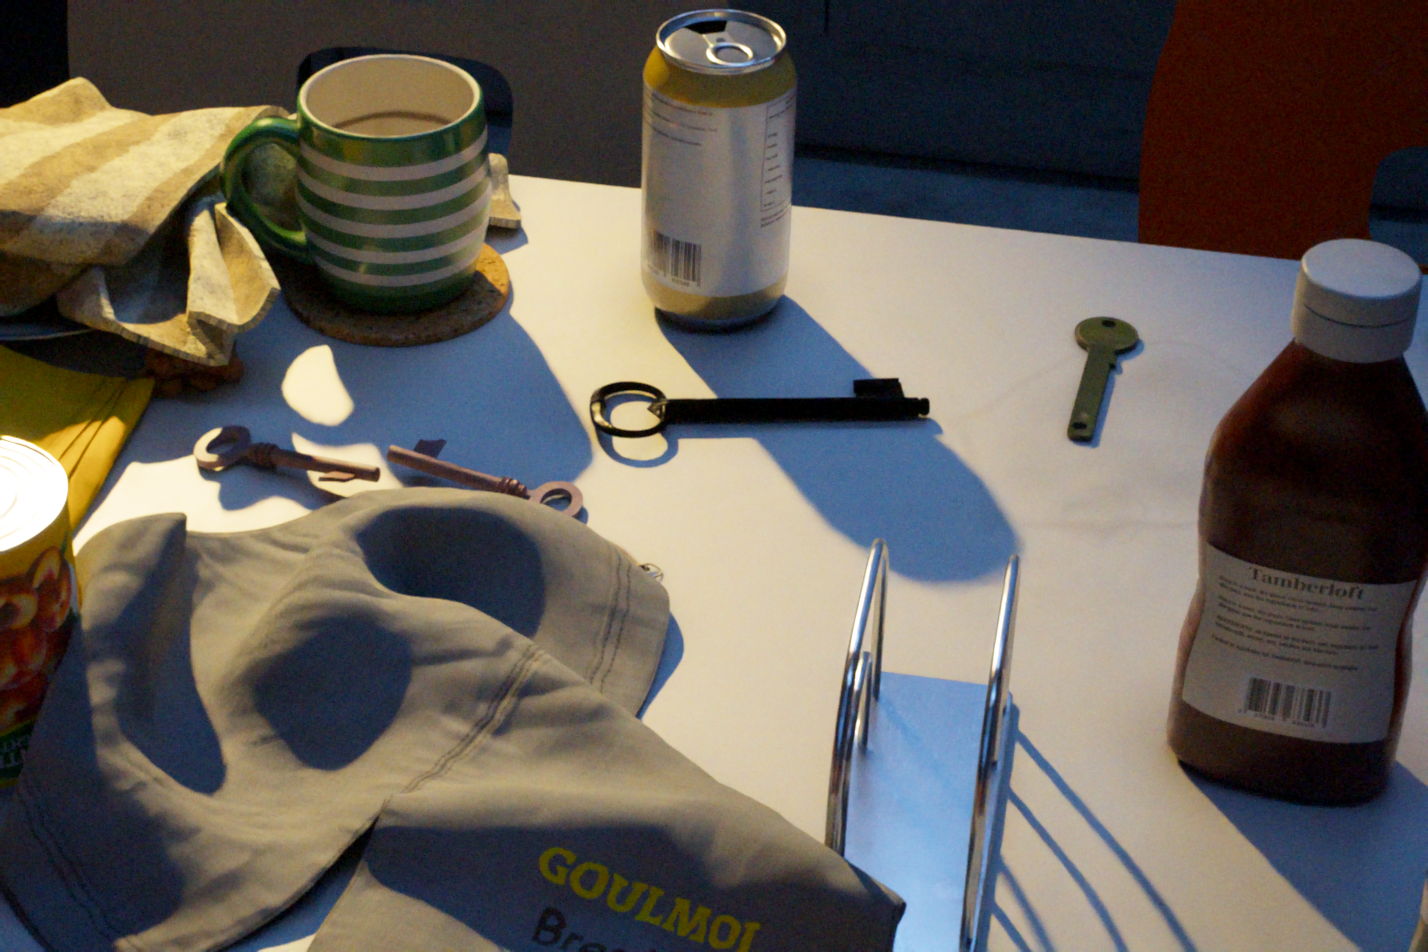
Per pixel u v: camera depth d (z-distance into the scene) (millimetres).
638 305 1331
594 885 992
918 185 2951
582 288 1342
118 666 1034
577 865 992
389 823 999
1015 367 1297
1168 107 1607
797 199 2921
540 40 1649
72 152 1296
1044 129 2956
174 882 996
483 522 1134
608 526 1190
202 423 1243
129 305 1276
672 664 1118
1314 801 1063
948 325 1324
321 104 1304
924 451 1241
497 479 1198
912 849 1030
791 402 1252
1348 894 1023
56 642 1031
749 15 1282
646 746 1047
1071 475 1229
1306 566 1006
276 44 1671
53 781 1007
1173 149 1616
